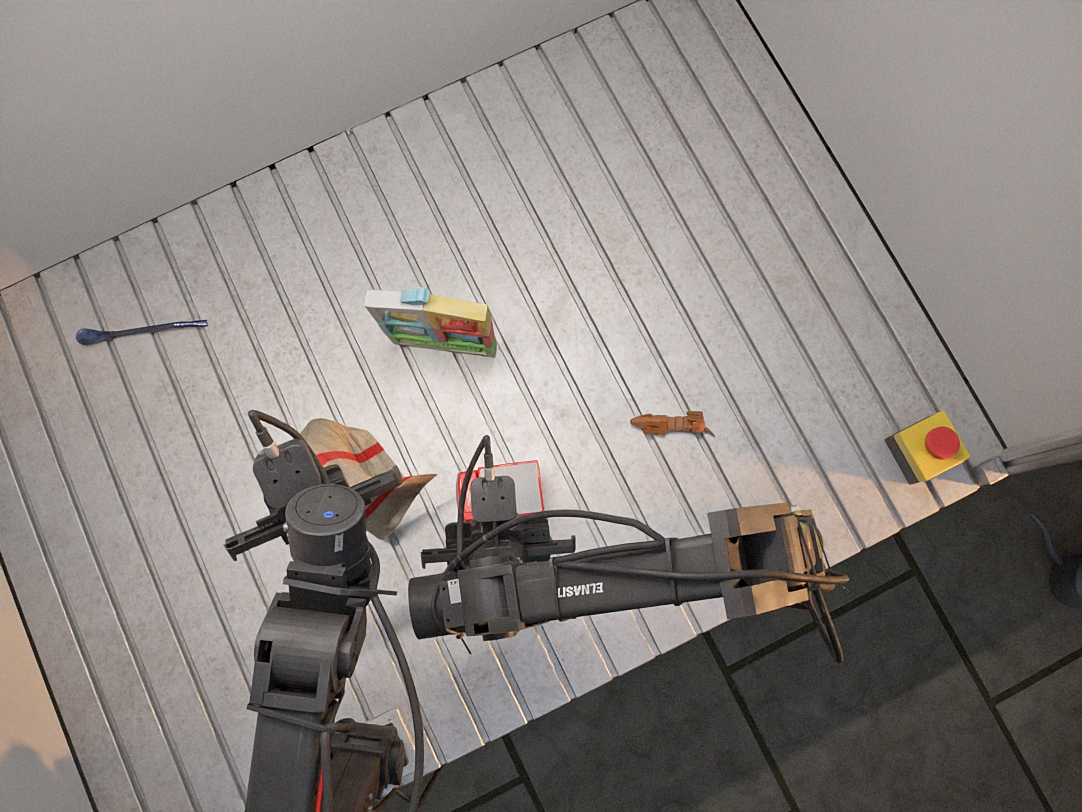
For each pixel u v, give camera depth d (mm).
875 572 1843
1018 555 1847
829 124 1204
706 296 1194
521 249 1208
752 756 1775
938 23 906
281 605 707
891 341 1181
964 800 1755
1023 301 985
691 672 1807
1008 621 1822
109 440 1162
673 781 1767
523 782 1769
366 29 1062
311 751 652
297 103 1133
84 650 1123
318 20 1008
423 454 1156
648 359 1178
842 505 1141
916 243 1137
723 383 1181
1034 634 1817
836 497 1148
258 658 659
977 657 1809
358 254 1220
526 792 1764
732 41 1265
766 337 1182
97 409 1169
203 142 1116
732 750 1778
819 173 1226
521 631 1113
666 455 1154
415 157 1234
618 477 1161
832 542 1131
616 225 1213
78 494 1148
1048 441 1011
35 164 1005
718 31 1269
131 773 1092
